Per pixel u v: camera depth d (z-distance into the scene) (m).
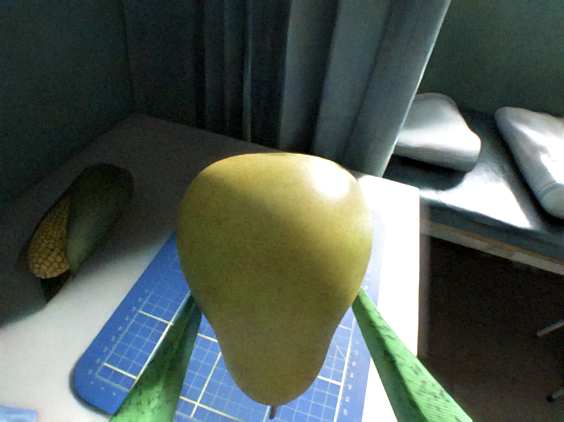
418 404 0.069
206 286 0.089
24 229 0.323
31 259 0.253
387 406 0.244
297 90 0.451
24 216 0.336
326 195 0.087
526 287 1.439
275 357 0.098
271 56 0.501
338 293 0.091
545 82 0.996
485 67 1.032
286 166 0.091
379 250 0.360
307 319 0.090
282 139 0.486
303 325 0.091
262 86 0.543
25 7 0.296
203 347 0.260
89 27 0.384
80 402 0.219
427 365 1.127
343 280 0.090
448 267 1.478
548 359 1.175
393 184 0.456
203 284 0.090
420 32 0.346
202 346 0.261
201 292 0.092
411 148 0.720
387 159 0.468
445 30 1.002
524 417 1.007
